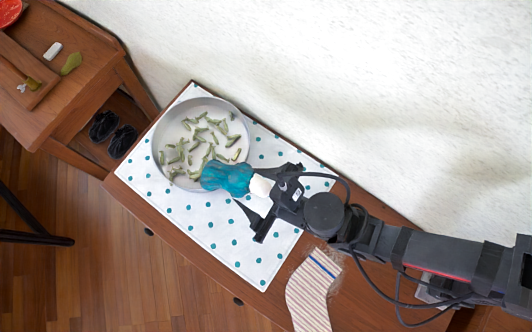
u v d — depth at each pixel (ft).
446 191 1.658
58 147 3.079
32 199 5.085
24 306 4.480
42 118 2.739
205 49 2.059
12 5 3.199
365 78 1.335
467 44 0.863
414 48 1.018
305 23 1.267
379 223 1.418
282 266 2.205
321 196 1.415
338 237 1.459
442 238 1.169
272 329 4.530
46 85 2.759
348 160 2.176
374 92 1.378
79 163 3.549
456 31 0.852
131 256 4.831
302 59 1.511
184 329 4.492
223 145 2.488
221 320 4.557
